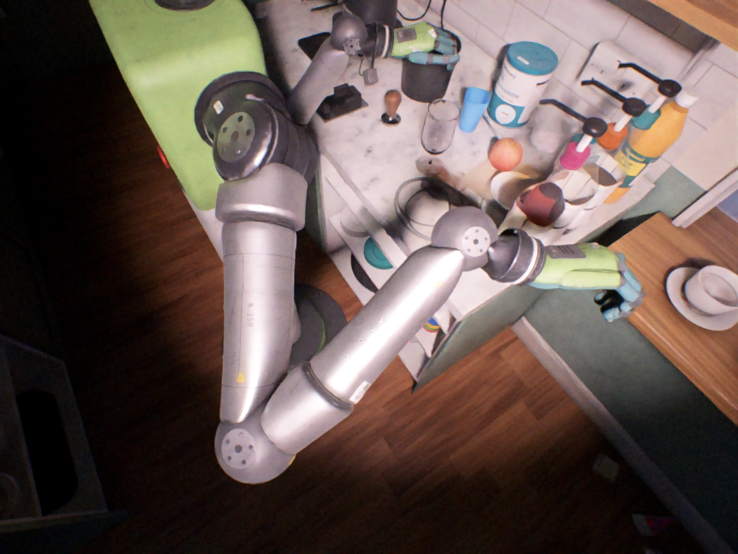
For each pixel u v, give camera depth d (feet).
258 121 1.417
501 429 4.992
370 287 5.410
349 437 4.834
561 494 4.663
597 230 3.104
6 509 3.118
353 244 4.788
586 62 3.059
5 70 7.332
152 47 1.444
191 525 4.287
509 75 3.121
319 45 3.911
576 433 5.025
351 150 3.216
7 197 5.513
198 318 5.490
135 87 1.415
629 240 2.921
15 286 4.542
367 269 4.622
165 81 1.437
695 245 2.936
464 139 3.367
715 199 2.739
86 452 4.240
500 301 3.062
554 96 3.428
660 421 4.160
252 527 4.312
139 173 6.743
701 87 2.520
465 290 2.620
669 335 2.546
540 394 5.249
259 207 1.398
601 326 4.237
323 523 4.371
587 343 4.550
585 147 1.858
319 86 2.690
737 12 1.872
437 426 4.963
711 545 4.317
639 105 1.836
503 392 5.232
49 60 7.591
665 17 2.508
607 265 1.360
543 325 5.095
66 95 7.614
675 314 2.627
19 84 7.611
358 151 3.215
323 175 4.256
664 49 2.592
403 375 5.263
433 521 4.445
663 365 3.789
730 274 2.552
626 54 2.748
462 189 3.073
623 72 2.748
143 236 6.110
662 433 4.217
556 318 4.809
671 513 4.630
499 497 4.607
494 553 4.329
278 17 4.143
